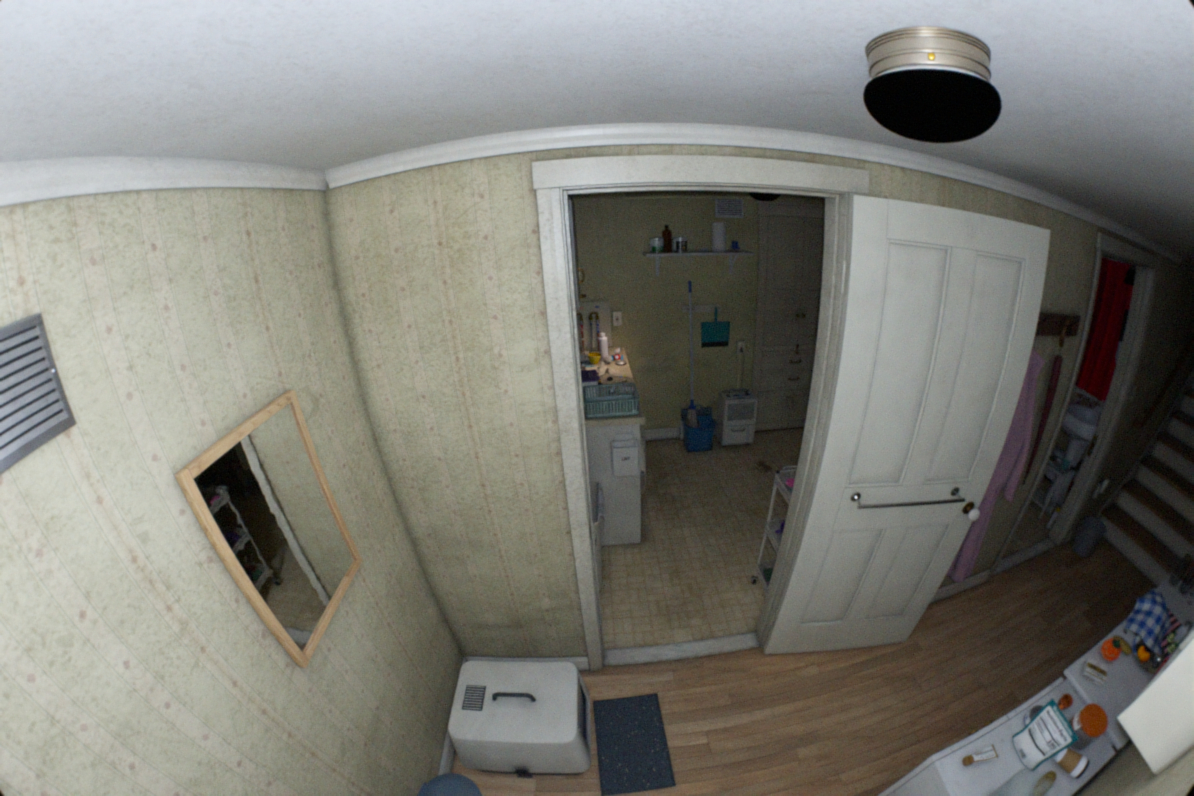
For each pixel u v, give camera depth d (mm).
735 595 2133
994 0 170
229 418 638
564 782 1254
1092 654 593
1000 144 596
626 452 2235
